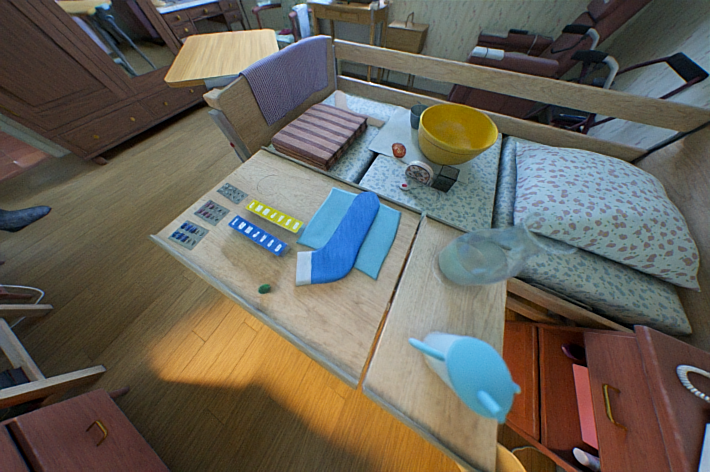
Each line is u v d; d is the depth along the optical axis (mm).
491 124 716
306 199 442
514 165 818
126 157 1635
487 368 190
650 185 588
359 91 1192
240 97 706
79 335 917
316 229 394
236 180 475
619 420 400
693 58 878
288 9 2170
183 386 815
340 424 753
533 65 1265
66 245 1179
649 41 1141
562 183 612
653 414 365
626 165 645
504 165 839
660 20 1135
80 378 765
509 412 608
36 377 727
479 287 333
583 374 565
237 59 984
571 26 938
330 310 313
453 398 254
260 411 773
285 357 871
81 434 578
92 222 1272
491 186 751
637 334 425
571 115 948
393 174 786
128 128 1594
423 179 736
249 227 375
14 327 936
